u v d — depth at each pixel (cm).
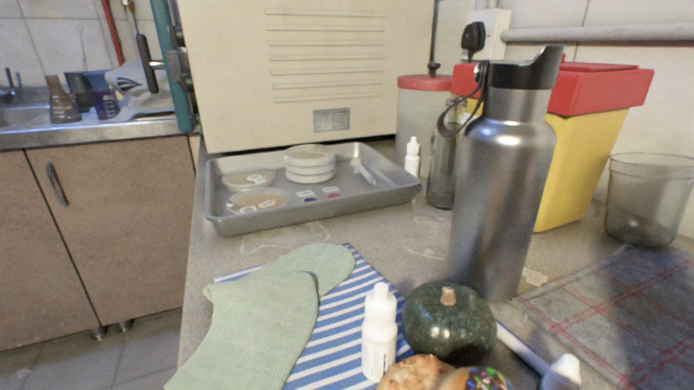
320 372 24.9
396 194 49.2
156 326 141.1
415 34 71.2
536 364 24.7
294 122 68.7
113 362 125.3
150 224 121.5
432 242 41.3
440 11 80.2
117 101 124.2
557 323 28.7
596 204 50.7
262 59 61.9
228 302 29.6
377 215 47.7
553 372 19.0
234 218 40.4
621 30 44.1
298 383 24.1
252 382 23.8
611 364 25.1
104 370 122.2
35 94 138.4
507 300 32.0
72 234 113.1
